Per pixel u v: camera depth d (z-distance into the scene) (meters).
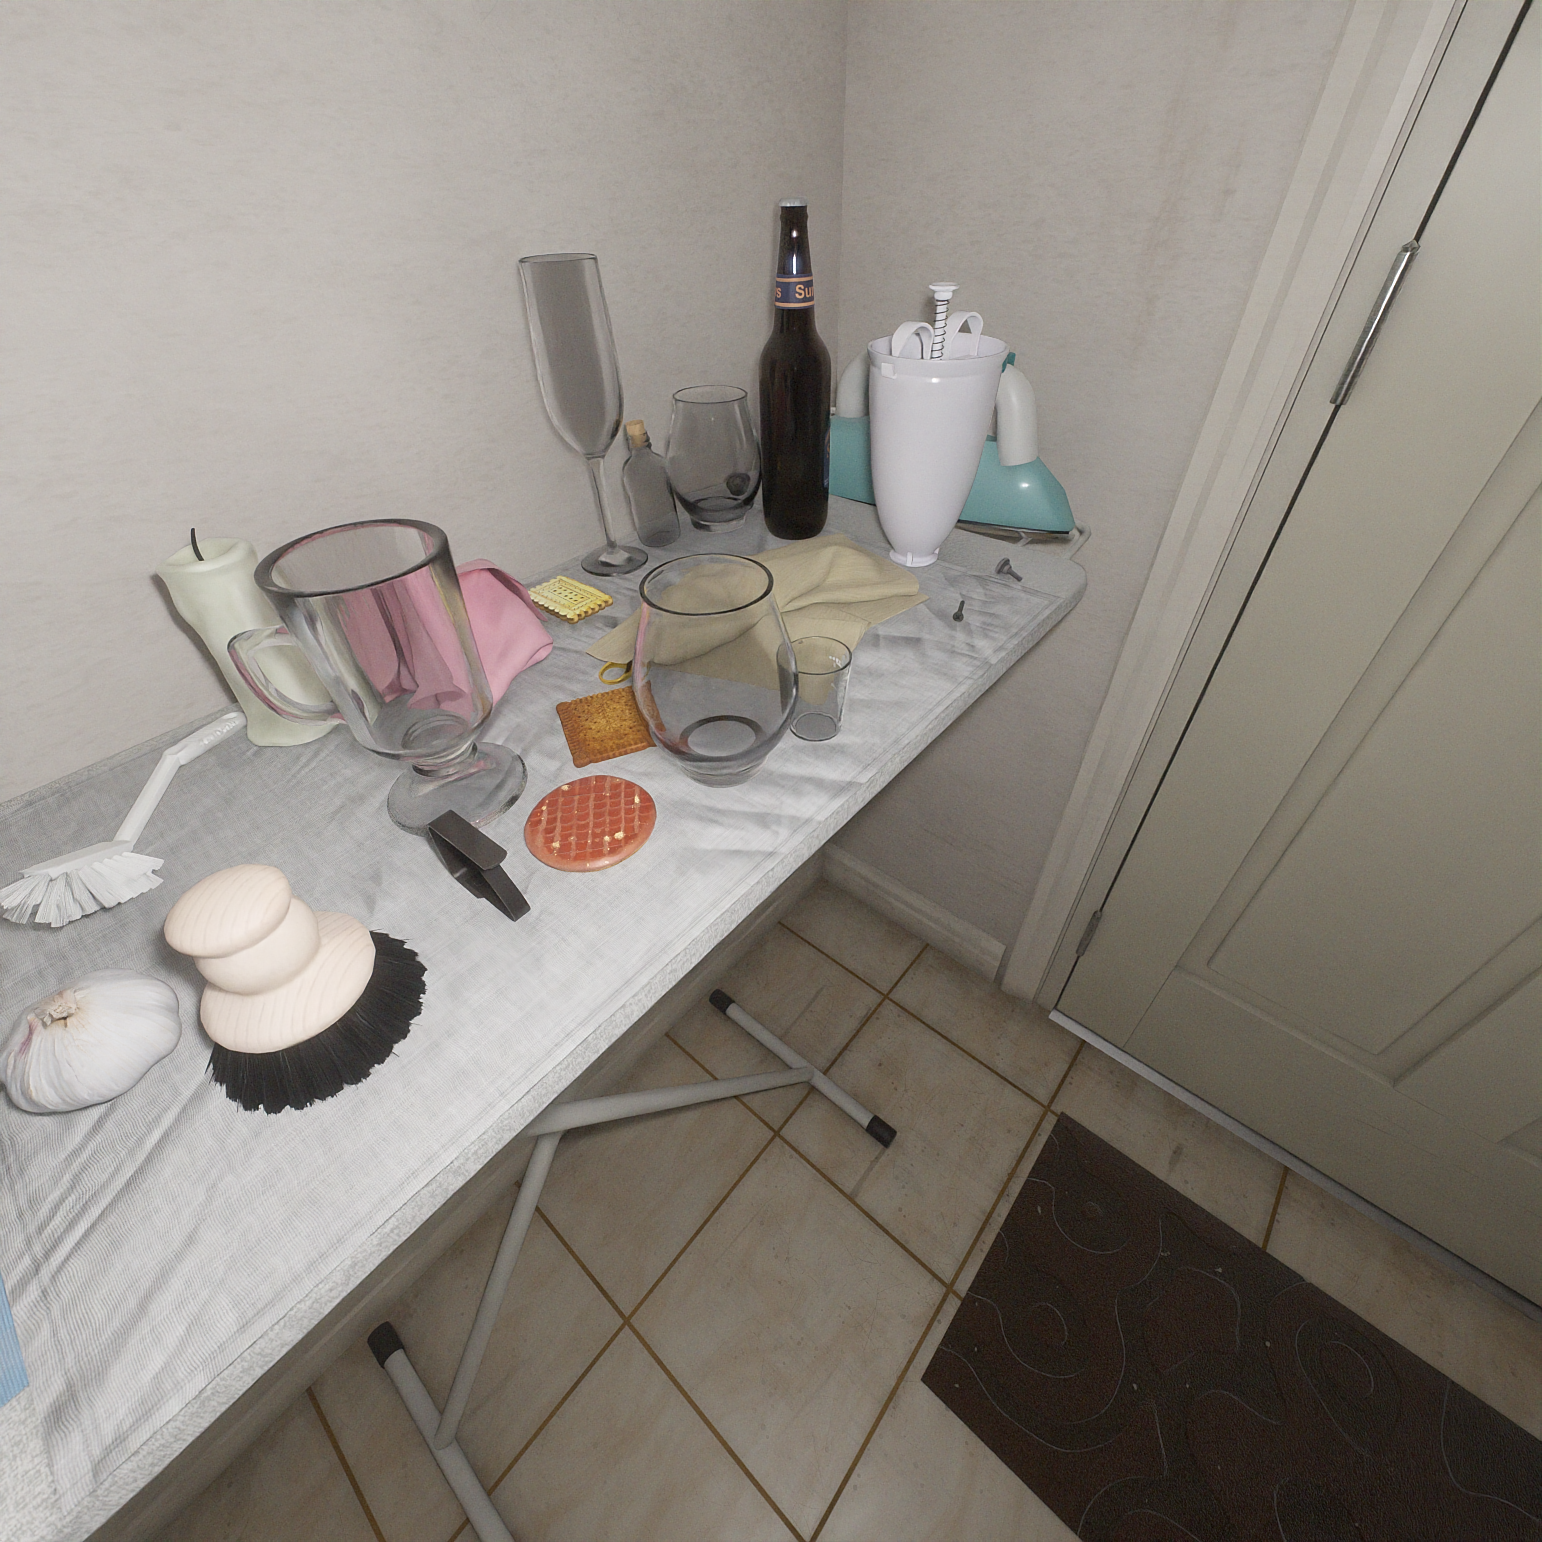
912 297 0.745
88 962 0.311
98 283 0.371
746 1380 0.863
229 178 0.391
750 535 0.641
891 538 0.571
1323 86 0.480
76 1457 0.191
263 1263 0.223
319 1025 0.254
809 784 0.386
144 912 0.331
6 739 0.418
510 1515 0.782
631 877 0.339
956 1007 1.230
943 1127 1.080
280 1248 0.226
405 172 0.450
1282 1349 0.867
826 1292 0.928
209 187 0.387
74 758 0.446
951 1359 0.868
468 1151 0.255
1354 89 0.471
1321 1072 0.919
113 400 0.393
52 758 0.438
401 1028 0.279
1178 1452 0.801
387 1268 0.893
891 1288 0.929
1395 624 0.622
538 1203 1.016
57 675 0.423
